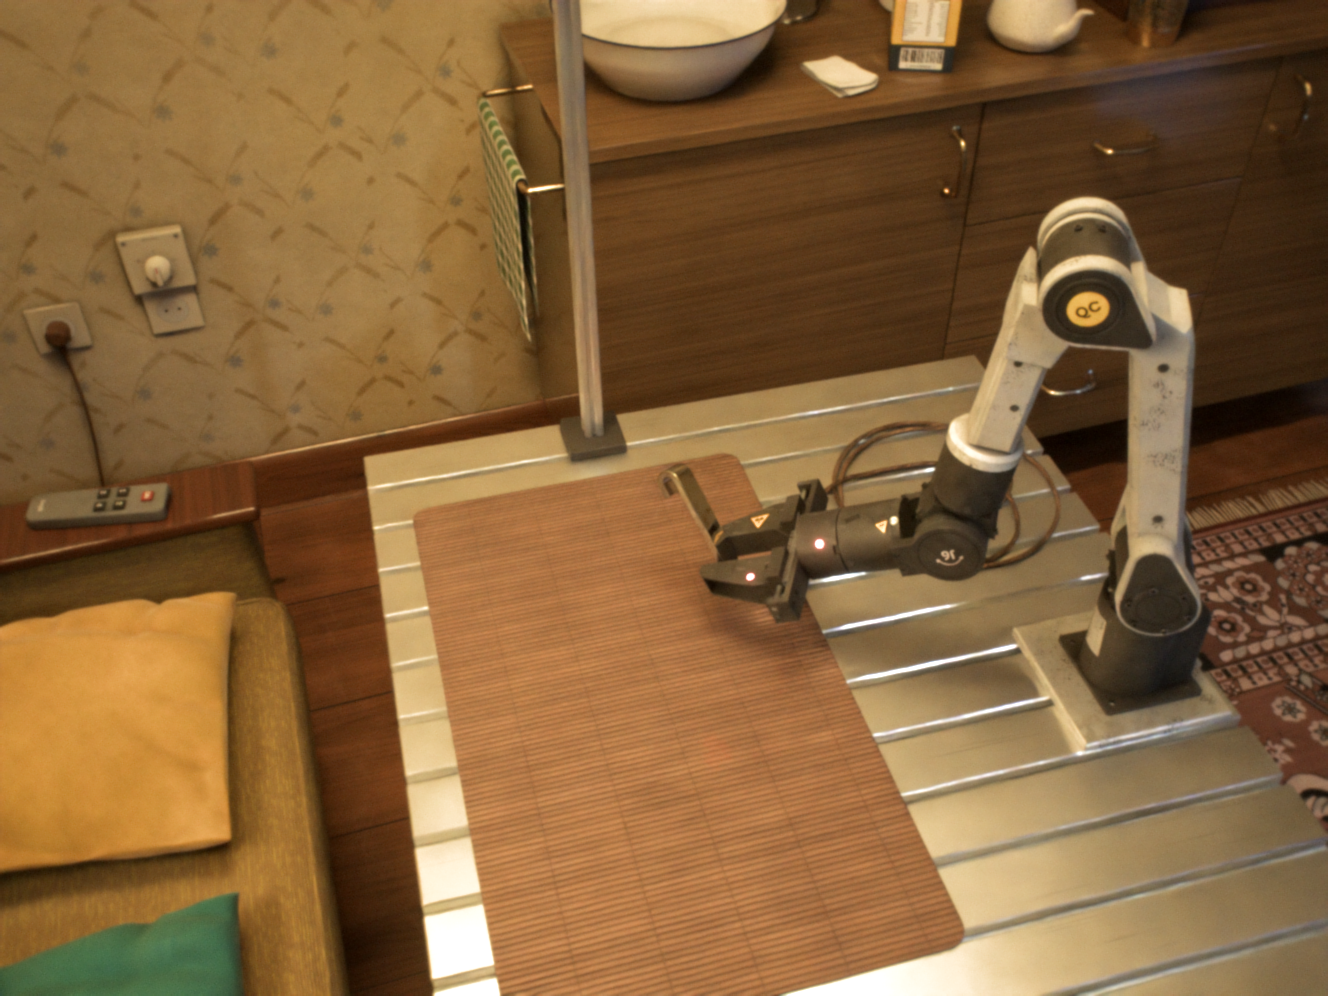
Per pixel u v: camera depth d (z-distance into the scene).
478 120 2.104
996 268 2.051
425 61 2.015
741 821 1.015
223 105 1.964
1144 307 0.842
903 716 1.094
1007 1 1.860
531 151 2.017
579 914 0.957
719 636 1.159
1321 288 2.318
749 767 1.053
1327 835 1.005
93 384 2.199
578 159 1.147
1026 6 1.843
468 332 2.362
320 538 2.388
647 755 1.063
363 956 1.773
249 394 2.305
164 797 1.344
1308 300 2.328
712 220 1.829
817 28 1.967
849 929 0.946
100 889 1.348
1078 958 0.931
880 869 0.983
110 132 1.939
